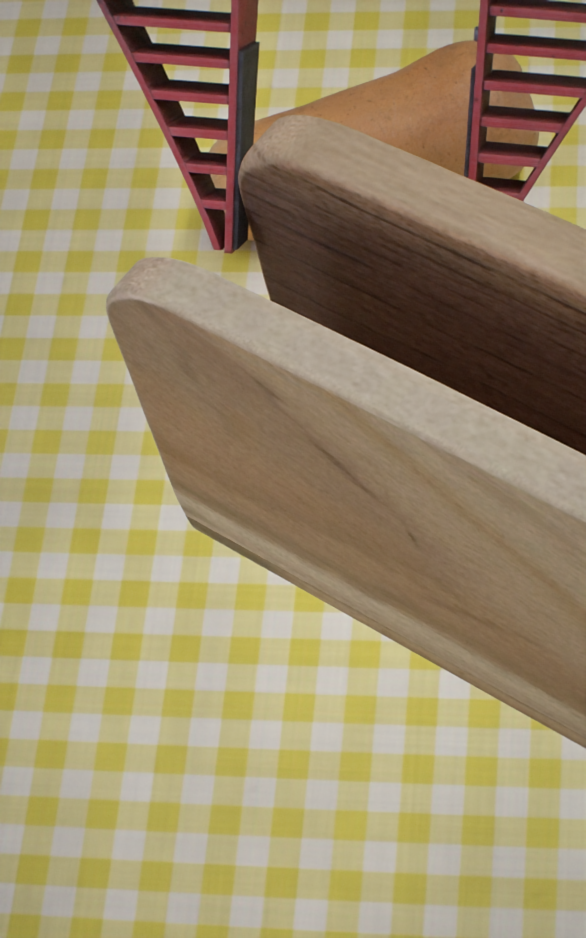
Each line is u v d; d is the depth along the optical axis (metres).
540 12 0.428
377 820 0.700
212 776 0.716
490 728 0.713
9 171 0.873
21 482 0.790
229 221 0.459
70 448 0.795
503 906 0.679
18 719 0.737
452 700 0.720
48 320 0.829
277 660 0.737
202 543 0.766
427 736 0.714
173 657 0.742
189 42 0.899
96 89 0.891
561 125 0.436
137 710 0.733
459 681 0.724
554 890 0.679
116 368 0.812
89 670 0.744
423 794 0.703
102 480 0.786
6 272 0.844
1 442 0.801
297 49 0.889
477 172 0.445
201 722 0.728
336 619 0.742
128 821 0.711
